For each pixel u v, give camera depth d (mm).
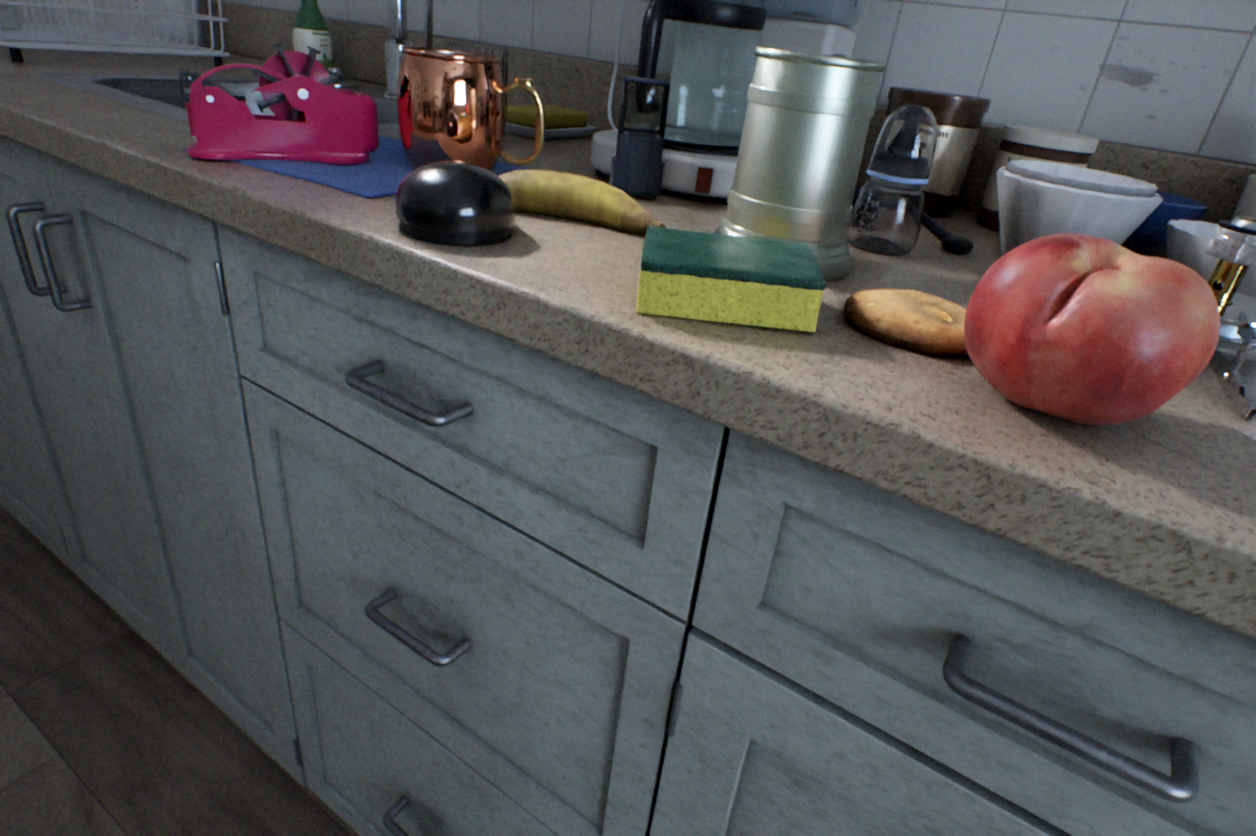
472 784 703
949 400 344
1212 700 311
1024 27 756
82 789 1037
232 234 610
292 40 1349
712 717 478
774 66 453
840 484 369
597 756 580
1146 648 314
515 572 548
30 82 859
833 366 365
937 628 373
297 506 724
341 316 573
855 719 420
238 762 1099
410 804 816
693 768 506
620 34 917
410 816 827
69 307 804
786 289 387
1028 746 362
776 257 412
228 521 831
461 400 525
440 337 505
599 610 509
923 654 383
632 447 448
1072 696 345
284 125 620
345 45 1276
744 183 490
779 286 387
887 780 414
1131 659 324
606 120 1036
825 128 454
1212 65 686
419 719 719
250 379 678
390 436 580
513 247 484
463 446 542
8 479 1328
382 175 628
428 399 546
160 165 588
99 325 830
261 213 531
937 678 383
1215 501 287
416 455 569
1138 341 284
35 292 825
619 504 471
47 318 936
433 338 510
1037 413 342
